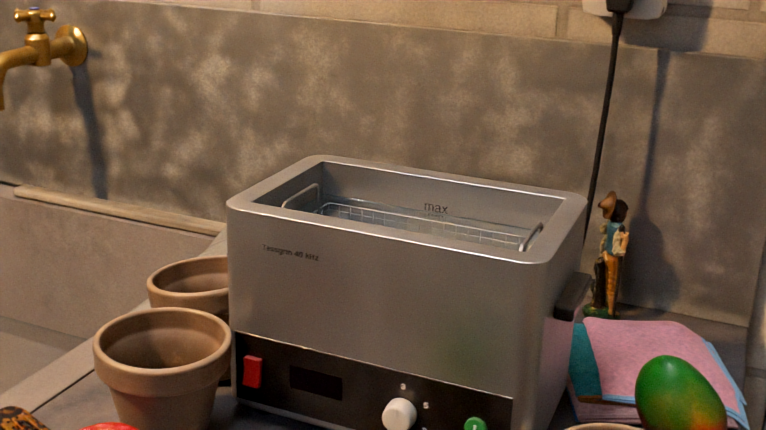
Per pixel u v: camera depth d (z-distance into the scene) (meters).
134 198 1.311
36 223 1.333
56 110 1.321
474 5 1.035
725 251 0.991
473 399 0.698
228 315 0.821
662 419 0.743
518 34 1.019
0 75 1.146
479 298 0.671
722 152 0.961
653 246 1.022
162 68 1.222
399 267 0.691
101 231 1.285
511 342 0.671
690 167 0.979
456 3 1.043
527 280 0.653
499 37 1.021
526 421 0.695
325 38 1.110
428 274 0.683
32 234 1.344
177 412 0.715
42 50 1.201
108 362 0.695
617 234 0.973
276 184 0.799
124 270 1.290
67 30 1.259
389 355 0.719
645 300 1.045
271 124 1.178
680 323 1.012
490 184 0.818
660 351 0.889
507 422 0.692
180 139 1.245
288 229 0.722
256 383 0.772
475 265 0.664
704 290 1.013
